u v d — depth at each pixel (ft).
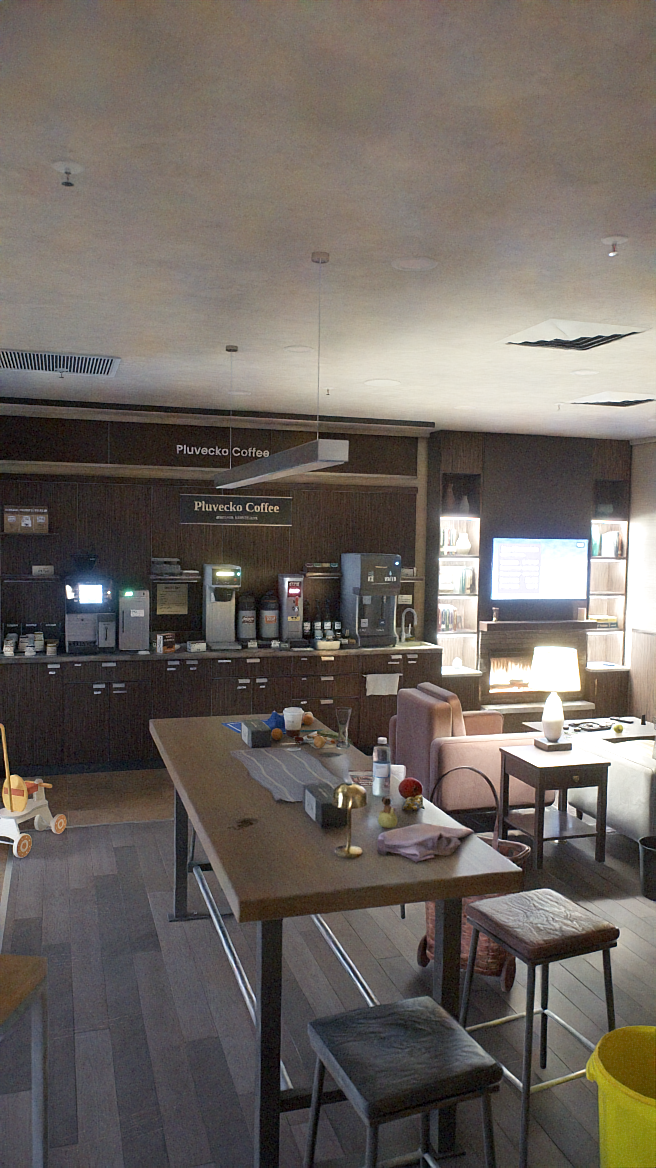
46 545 22.932
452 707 17.947
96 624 22.309
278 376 17.001
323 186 7.636
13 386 18.758
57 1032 10.578
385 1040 6.793
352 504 25.327
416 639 25.912
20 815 16.291
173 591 23.946
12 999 5.296
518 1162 8.516
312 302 11.491
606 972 8.868
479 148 6.833
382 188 7.658
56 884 14.974
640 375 16.246
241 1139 8.773
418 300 11.303
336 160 7.098
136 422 23.398
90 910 13.976
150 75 5.820
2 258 9.838
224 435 24.110
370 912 14.083
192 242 9.180
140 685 21.805
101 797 19.866
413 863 8.097
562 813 17.503
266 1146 8.021
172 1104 9.289
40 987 5.669
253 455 24.301
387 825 8.975
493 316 12.062
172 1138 8.770
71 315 12.416
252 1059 10.104
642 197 7.759
